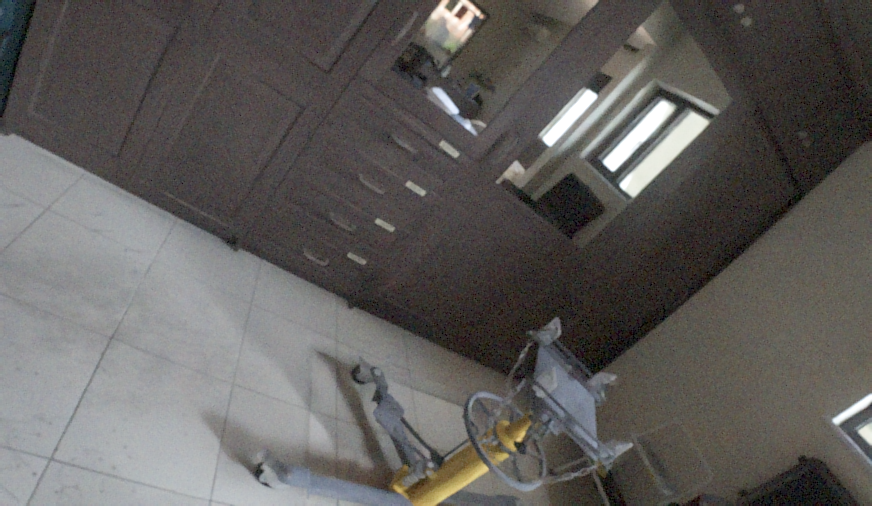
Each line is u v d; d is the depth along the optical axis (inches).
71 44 49.55
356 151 65.66
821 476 63.40
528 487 46.21
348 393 67.78
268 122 60.83
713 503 66.20
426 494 54.52
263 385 58.04
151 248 61.04
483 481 72.90
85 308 47.38
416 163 68.70
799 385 73.05
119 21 49.25
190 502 40.75
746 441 76.25
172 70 54.10
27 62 49.56
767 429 74.21
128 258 56.84
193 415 47.96
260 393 56.83
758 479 71.47
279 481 45.43
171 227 66.87
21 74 50.22
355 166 67.15
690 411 88.02
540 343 52.44
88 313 47.25
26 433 34.77
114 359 45.82
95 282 50.66
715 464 78.83
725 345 88.30
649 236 87.40
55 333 42.85
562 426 41.08
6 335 39.03
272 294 72.37
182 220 69.72
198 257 66.52
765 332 82.49
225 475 45.42
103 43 50.34
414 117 63.92
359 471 58.10
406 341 88.93
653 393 96.90
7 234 46.11
